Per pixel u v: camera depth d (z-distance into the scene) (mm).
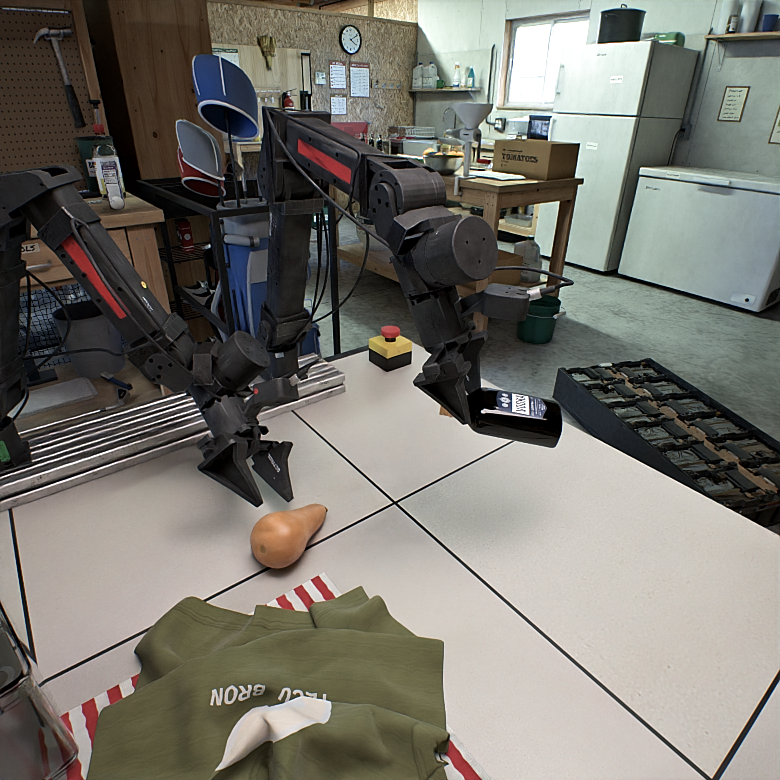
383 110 6107
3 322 595
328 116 666
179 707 443
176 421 816
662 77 3577
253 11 4811
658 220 3734
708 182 3356
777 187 3079
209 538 649
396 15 6126
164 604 561
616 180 3831
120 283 581
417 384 539
